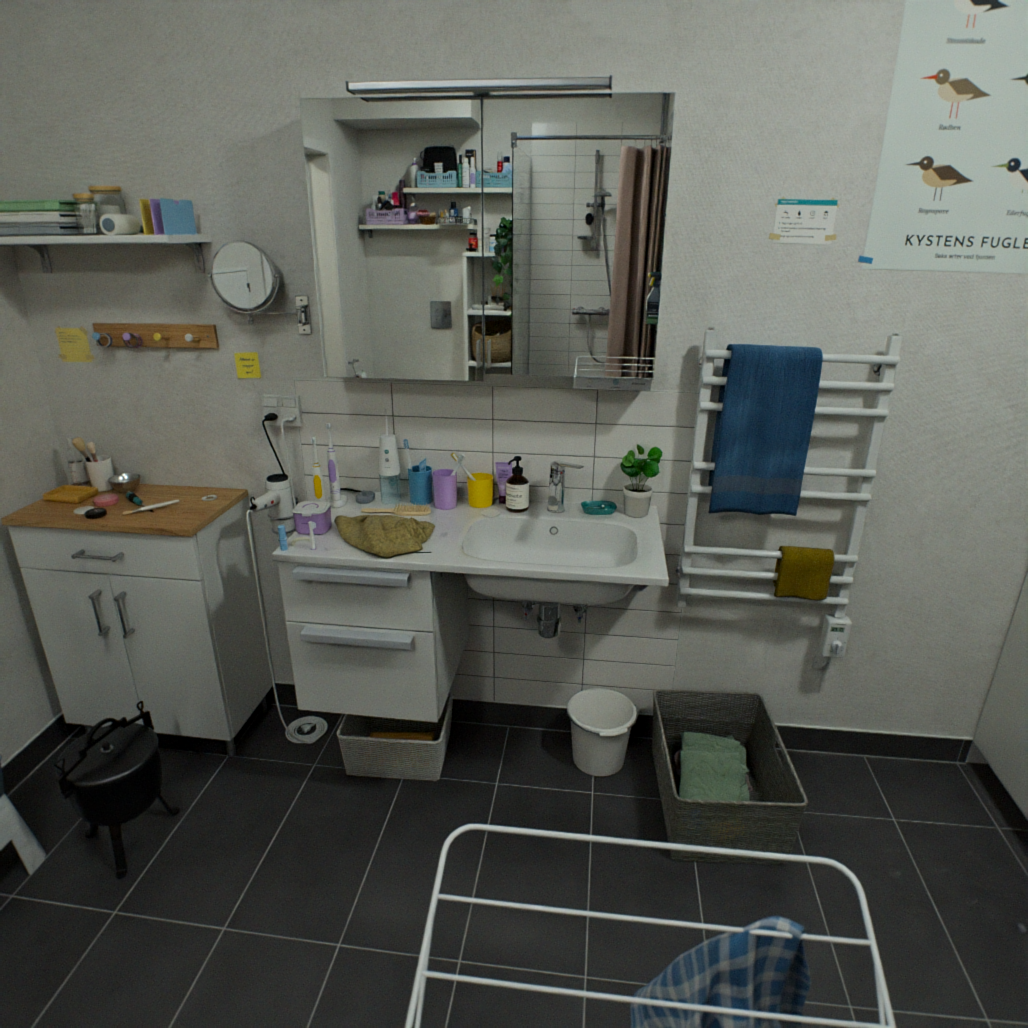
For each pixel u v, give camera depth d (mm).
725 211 1789
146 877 1880
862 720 2307
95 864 1916
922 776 2257
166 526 1975
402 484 2192
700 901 1832
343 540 1869
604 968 1659
